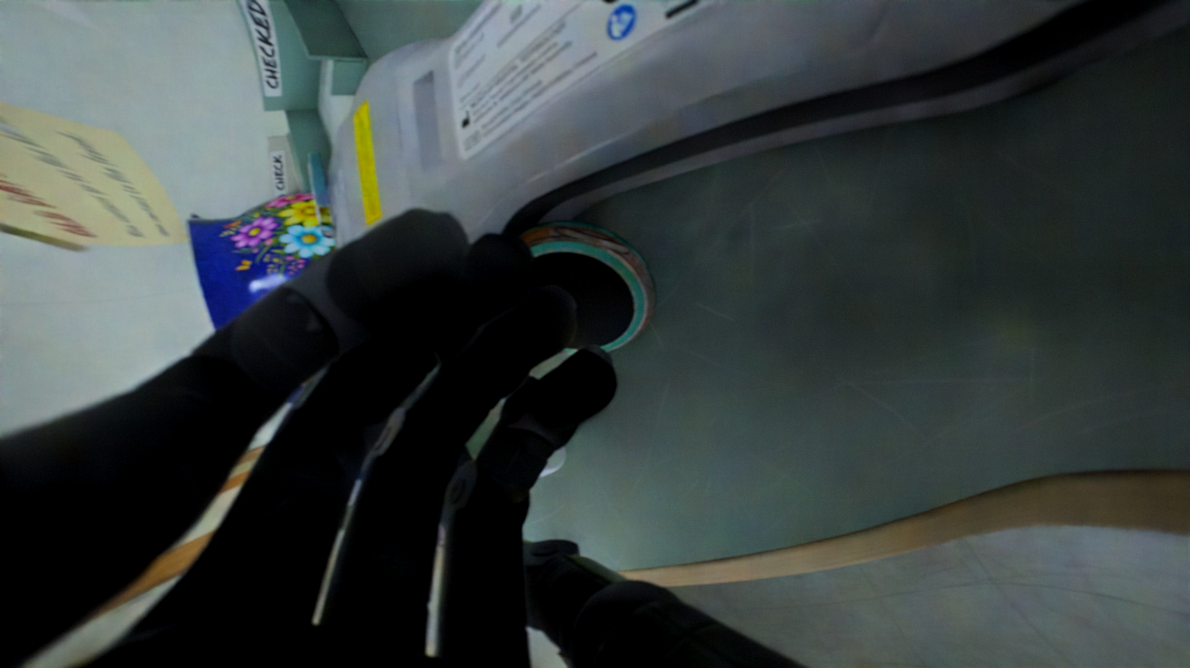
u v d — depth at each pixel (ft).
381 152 0.261
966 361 0.180
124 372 1.423
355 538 0.167
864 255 0.208
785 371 0.270
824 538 0.284
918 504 0.220
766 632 3.842
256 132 1.092
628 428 0.419
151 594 3.953
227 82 0.908
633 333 0.342
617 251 0.282
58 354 1.227
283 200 0.529
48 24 0.742
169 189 1.021
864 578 2.782
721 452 0.337
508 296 0.190
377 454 0.221
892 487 0.232
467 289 0.184
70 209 0.939
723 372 0.309
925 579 2.365
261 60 0.791
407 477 0.207
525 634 0.188
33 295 1.060
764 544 0.332
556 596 0.209
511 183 0.223
